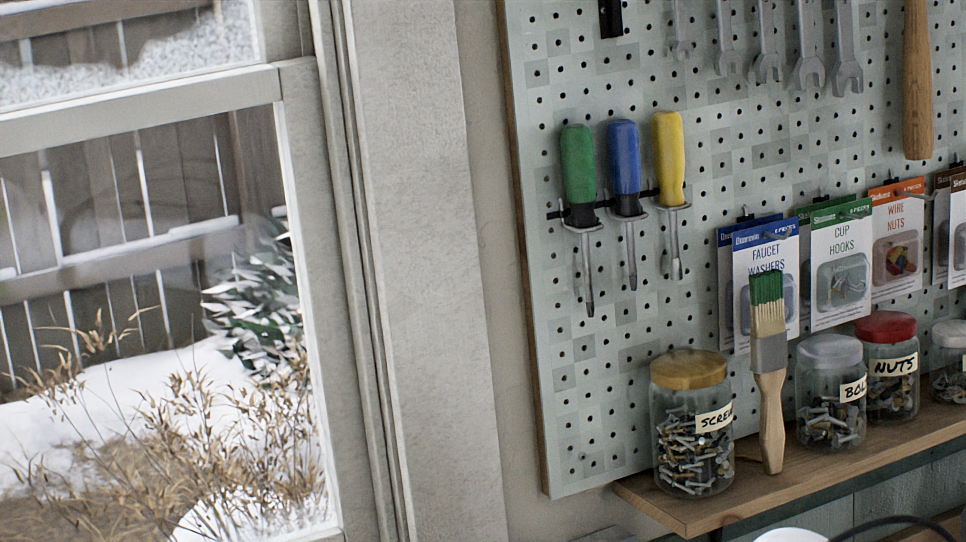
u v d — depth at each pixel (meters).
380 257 1.365
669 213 1.476
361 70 1.314
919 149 1.575
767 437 1.516
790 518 1.705
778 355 1.494
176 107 1.300
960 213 1.648
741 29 1.491
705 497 1.504
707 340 1.558
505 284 1.455
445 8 1.338
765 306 1.475
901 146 1.628
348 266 1.391
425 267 1.388
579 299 1.500
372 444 1.445
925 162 1.651
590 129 1.404
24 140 1.242
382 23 1.313
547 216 1.432
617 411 1.524
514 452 1.504
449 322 1.413
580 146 1.395
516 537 1.529
